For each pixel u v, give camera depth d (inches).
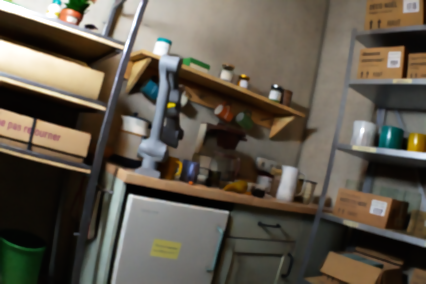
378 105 83.44
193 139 85.51
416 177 72.67
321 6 107.79
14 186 62.93
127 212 52.25
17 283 50.75
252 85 94.08
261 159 95.60
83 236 49.87
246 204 64.39
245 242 66.17
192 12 82.53
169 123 65.32
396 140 64.06
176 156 83.34
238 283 66.58
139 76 71.75
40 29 48.31
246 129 90.19
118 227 53.83
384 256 70.57
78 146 49.59
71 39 51.28
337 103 98.58
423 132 74.24
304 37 103.94
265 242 69.07
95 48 54.27
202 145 76.66
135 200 52.67
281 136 101.19
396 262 67.35
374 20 73.26
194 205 60.62
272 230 69.81
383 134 65.85
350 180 88.95
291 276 74.62
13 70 43.42
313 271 78.90
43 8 63.16
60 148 48.07
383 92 72.07
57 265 68.55
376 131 70.30
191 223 58.42
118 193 52.53
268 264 70.60
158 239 55.20
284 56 99.77
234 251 64.89
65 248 69.58
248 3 91.46
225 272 64.13
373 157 72.58
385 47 69.38
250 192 73.60
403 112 80.06
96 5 69.55
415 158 57.66
